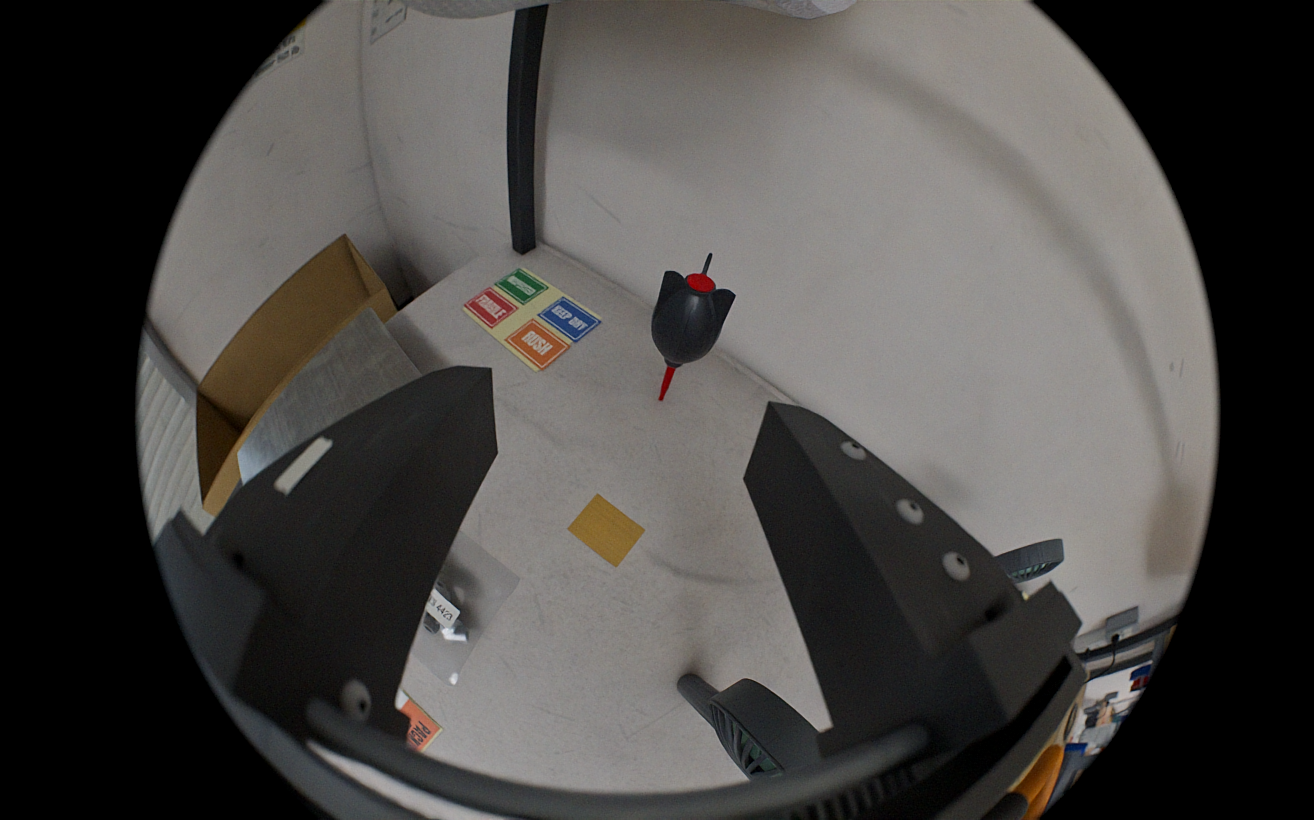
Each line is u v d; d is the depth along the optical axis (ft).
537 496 1.040
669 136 0.946
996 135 0.368
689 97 0.795
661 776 0.635
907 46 0.337
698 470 1.214
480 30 0.705
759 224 1.042
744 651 0.920
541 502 1.034
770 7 0.239
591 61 0.787
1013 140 0.339
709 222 1.142
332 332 1.649
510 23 0.666
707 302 0.845
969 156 0.472
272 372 1.954
